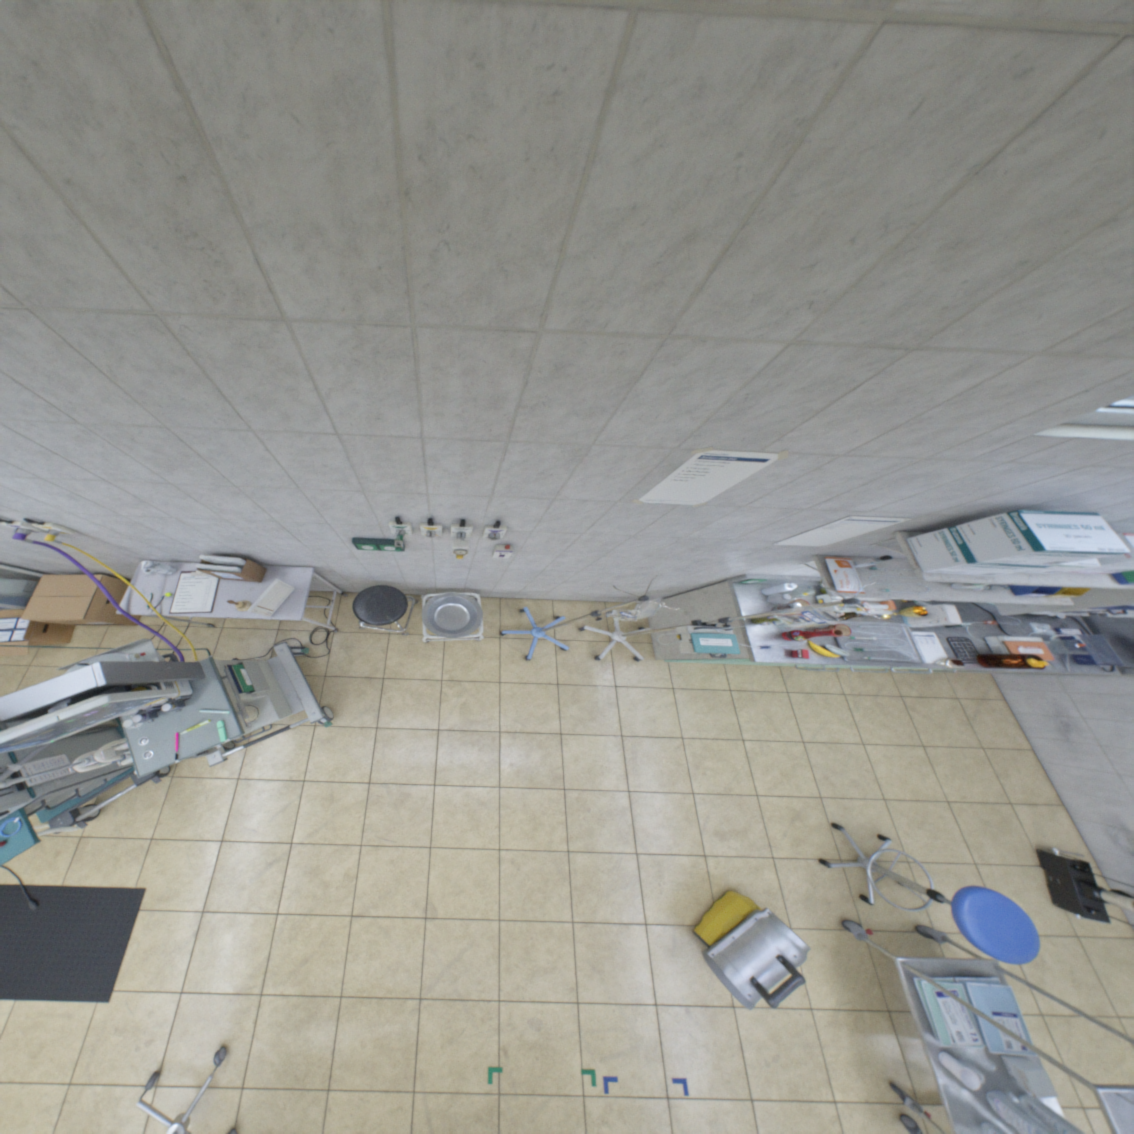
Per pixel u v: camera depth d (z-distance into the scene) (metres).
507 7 0.291
